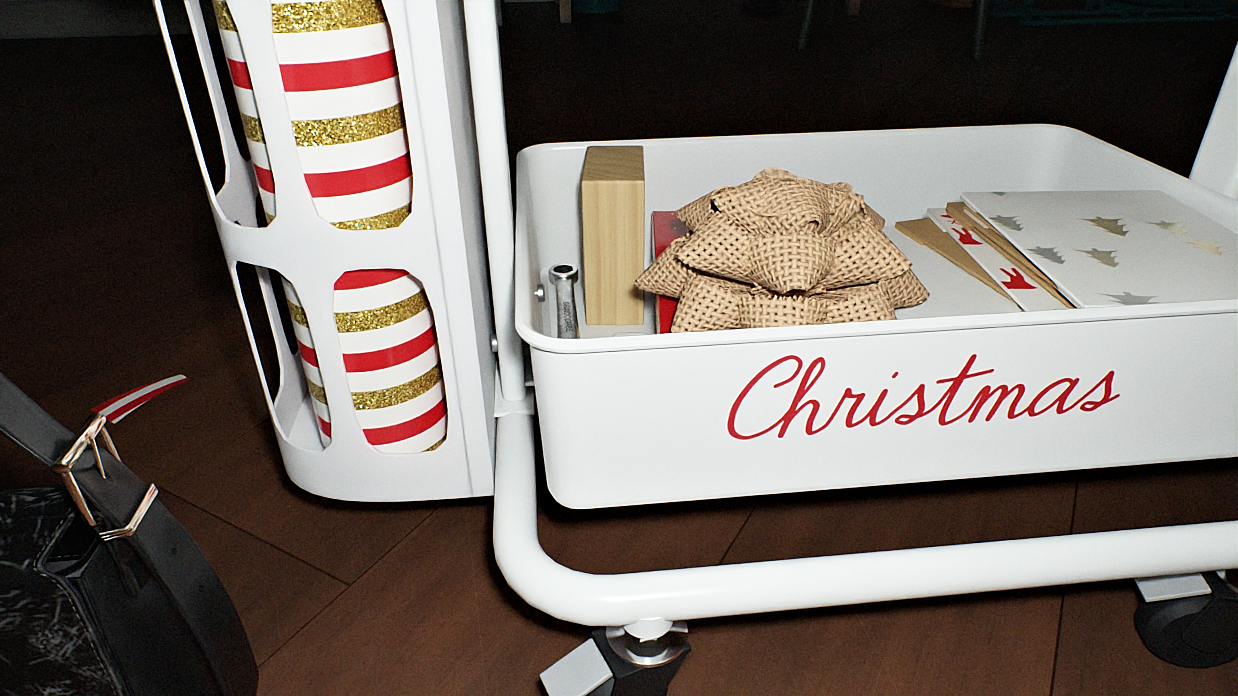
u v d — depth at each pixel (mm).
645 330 520
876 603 464
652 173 573
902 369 349
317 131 343
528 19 2416
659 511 533
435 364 432
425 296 412
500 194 413
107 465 275
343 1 326
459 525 524
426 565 493
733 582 354
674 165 573
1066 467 394
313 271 365
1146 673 422
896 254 366
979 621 452
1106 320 346
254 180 451
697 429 355
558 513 533
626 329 521
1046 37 2066
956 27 2214
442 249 363
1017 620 453
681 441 358
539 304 480
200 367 697
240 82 341
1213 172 469
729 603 352
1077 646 437
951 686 416
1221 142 462
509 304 445
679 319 369
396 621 456
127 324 767
